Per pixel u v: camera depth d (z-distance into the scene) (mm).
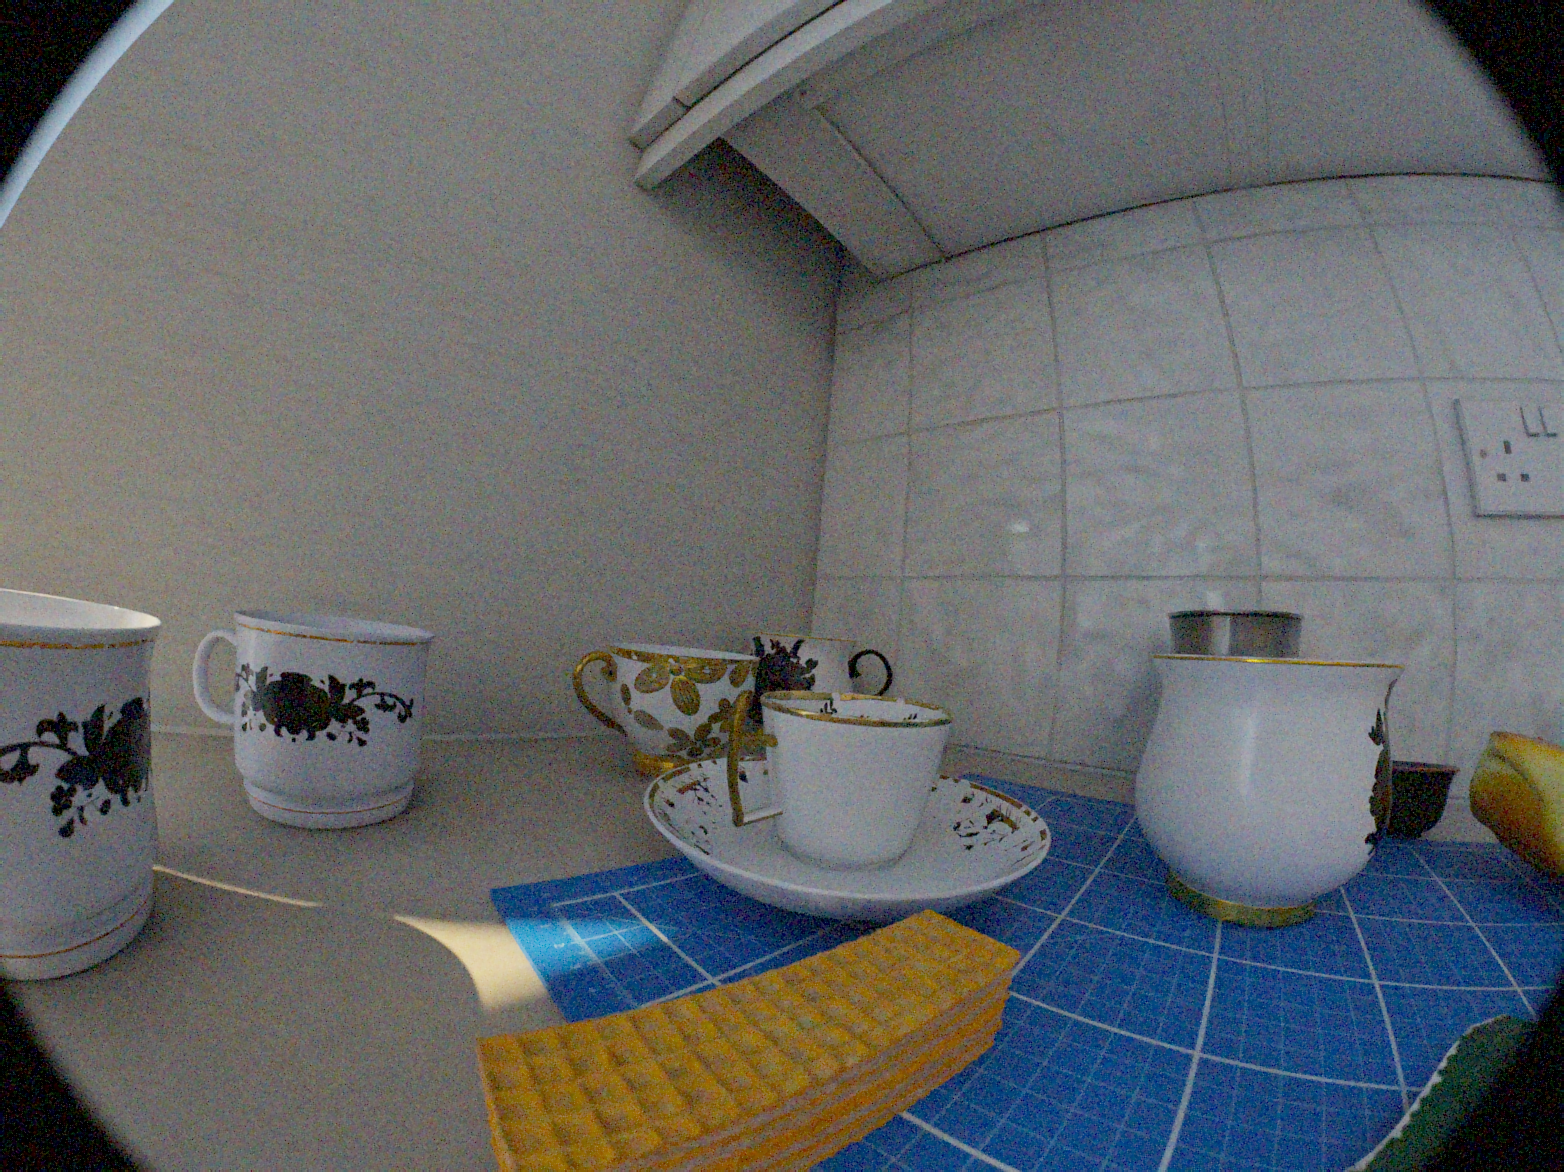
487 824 177
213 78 119
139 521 152
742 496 477
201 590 180
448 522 287
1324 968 79
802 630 543
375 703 151
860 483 532
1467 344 171
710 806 201
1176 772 136
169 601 166
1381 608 226
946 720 161
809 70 255
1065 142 310
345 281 223
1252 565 292
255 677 126
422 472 273
